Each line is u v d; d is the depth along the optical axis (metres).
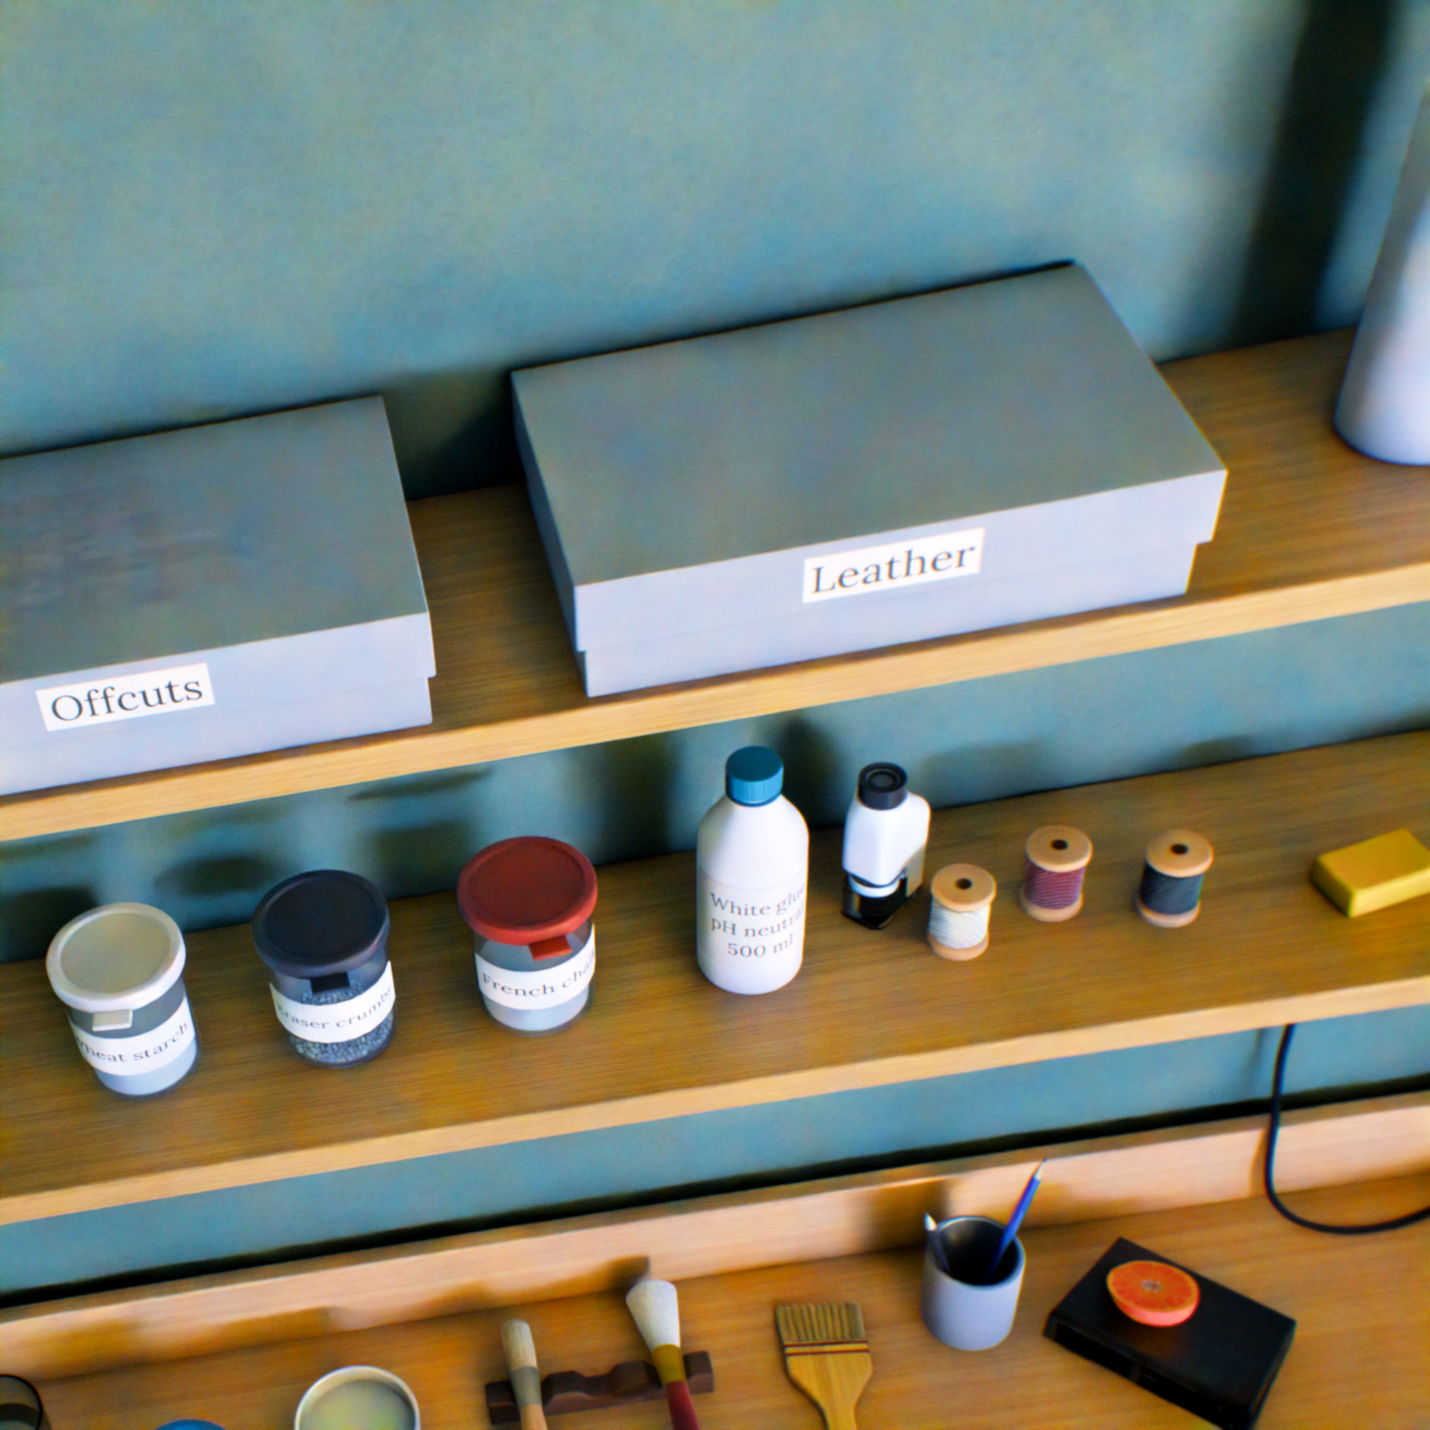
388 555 1.058
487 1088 1.321
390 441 1.127
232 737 1.072
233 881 1.423
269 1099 1.339
